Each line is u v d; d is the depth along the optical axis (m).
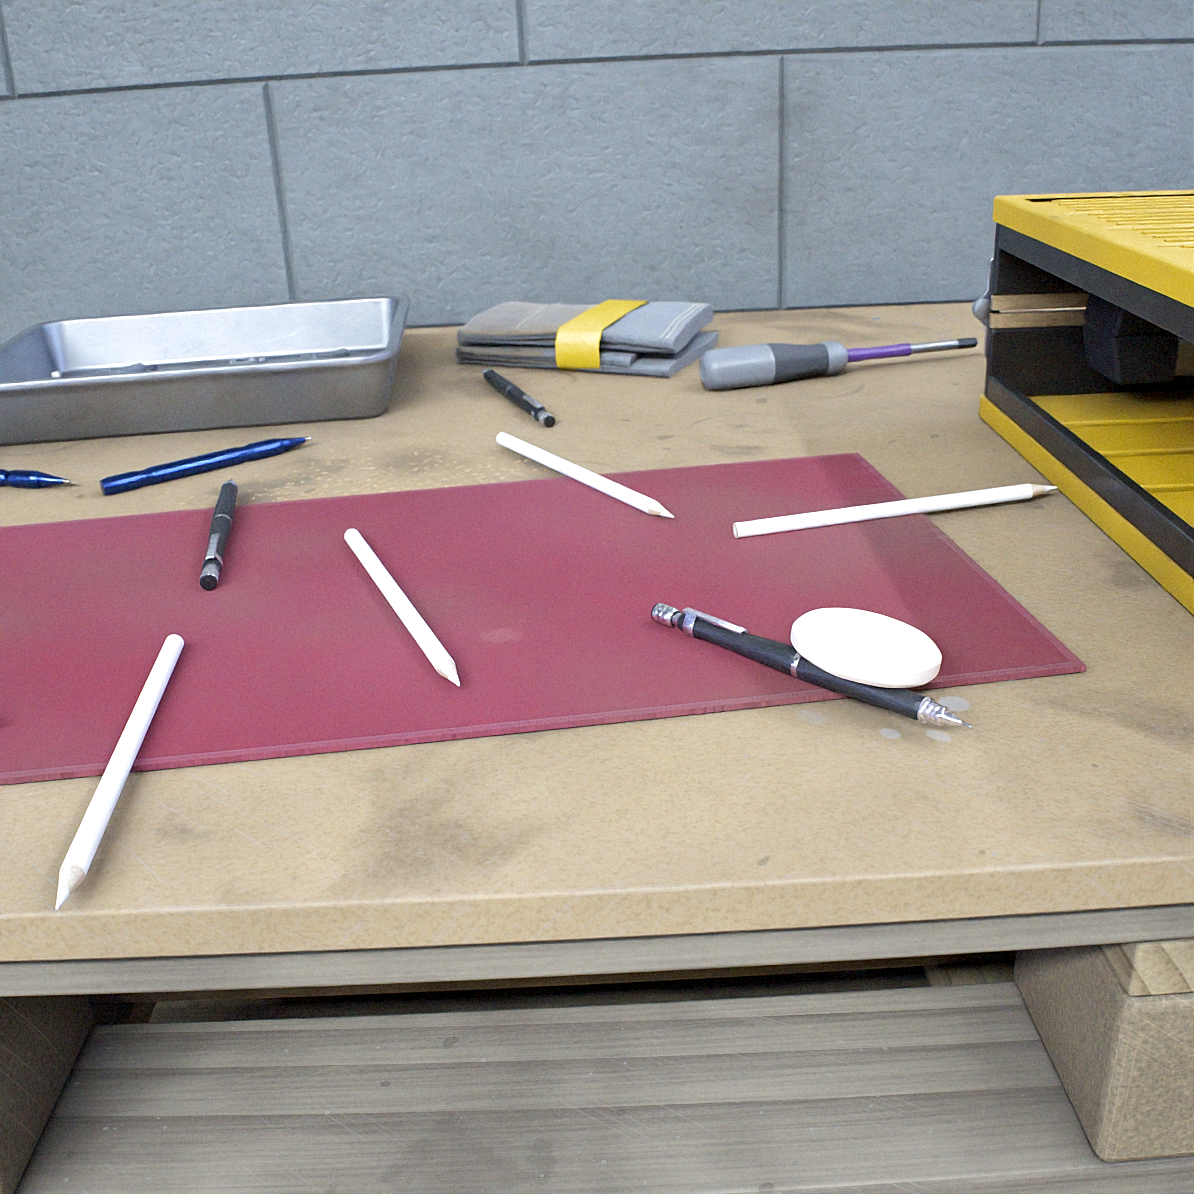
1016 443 0.707
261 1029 0.510
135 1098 0.477
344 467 0.739
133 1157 0.450
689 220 1.102
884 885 0.363
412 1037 0.503
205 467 0.739
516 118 1.065
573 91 1.057
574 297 1.127
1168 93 1.064
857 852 0.372
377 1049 0.497
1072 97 1.065
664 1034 0.498
